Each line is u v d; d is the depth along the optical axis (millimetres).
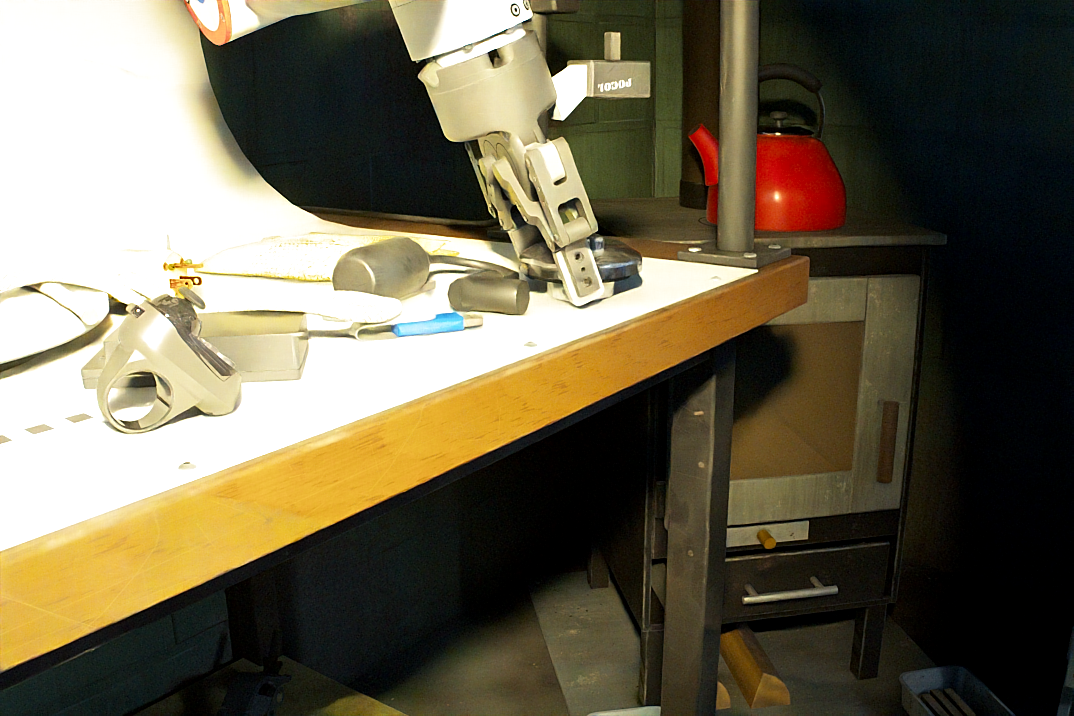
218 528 391
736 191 805
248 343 500
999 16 1633
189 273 800
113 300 677
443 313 606
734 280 745
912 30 1727
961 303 1780
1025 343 1724
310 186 1382
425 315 600
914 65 1739
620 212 1575
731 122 794
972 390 1800
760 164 1371
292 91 1331
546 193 595
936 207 1772
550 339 581
